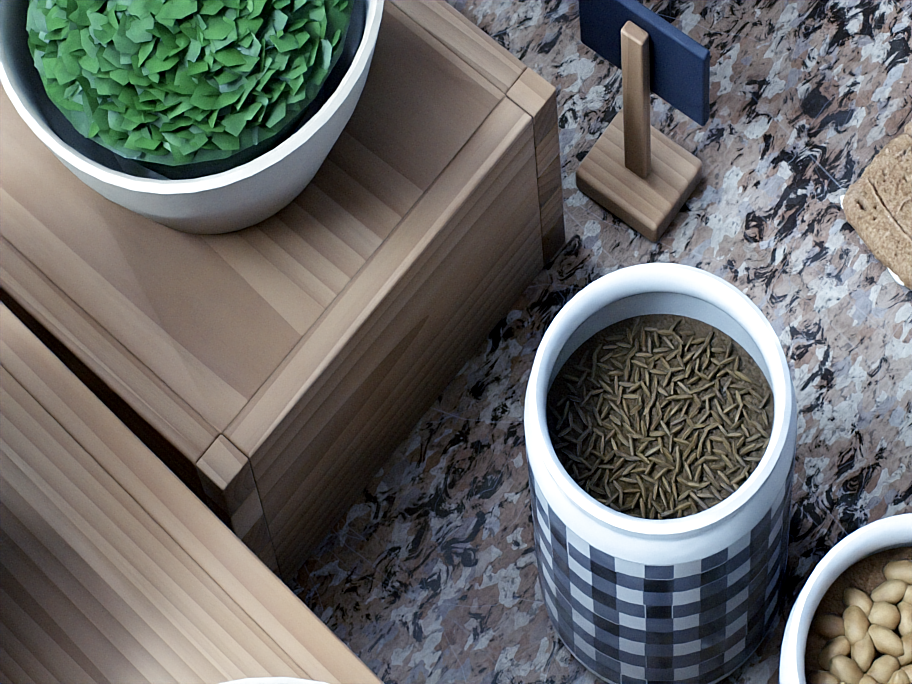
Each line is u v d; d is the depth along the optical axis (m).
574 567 0.804
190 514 0.700
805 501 0.886
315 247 0.842
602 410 0.812
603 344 0.822
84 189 0.857
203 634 0.686
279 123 0.795
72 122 0.801
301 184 0.828
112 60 0.791
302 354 0.826
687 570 0.782
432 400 0.909
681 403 0.809
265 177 0.788
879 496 0.885
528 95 0.859
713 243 0.929
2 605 0.693
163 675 0.682
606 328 0.823
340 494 0.885
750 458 0.801
